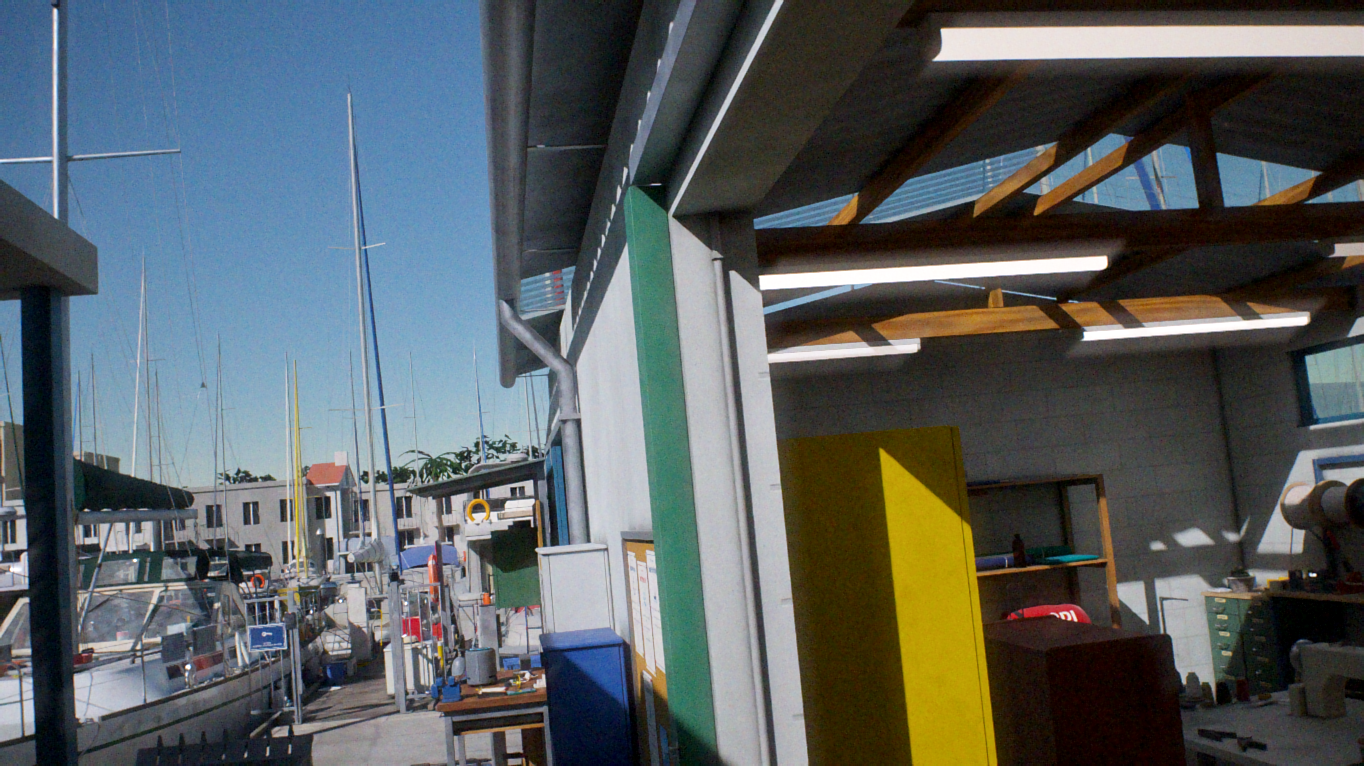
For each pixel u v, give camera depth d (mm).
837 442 2288
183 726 10640
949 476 2313
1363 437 6646
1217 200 4315
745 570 1963
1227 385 7922
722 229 2050
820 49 1346
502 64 2318
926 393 7692
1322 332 6934
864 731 2221
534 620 15550
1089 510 7754
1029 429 7766
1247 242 4347
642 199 2071
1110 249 4254
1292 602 6982
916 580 2275
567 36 2481
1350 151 5055
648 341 2039
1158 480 7856
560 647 3203
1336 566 6944
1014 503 7682
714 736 1966
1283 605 6971
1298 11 2114
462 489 7177
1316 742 3875
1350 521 6466
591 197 3764
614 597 3751
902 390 7670
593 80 2705
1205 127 4349
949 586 2283
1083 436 7817
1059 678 3257
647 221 2067
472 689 6369
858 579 2258
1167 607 7747
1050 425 7792
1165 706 3278
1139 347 7964
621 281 2884
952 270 4122
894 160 4449
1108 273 7208
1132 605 7712
